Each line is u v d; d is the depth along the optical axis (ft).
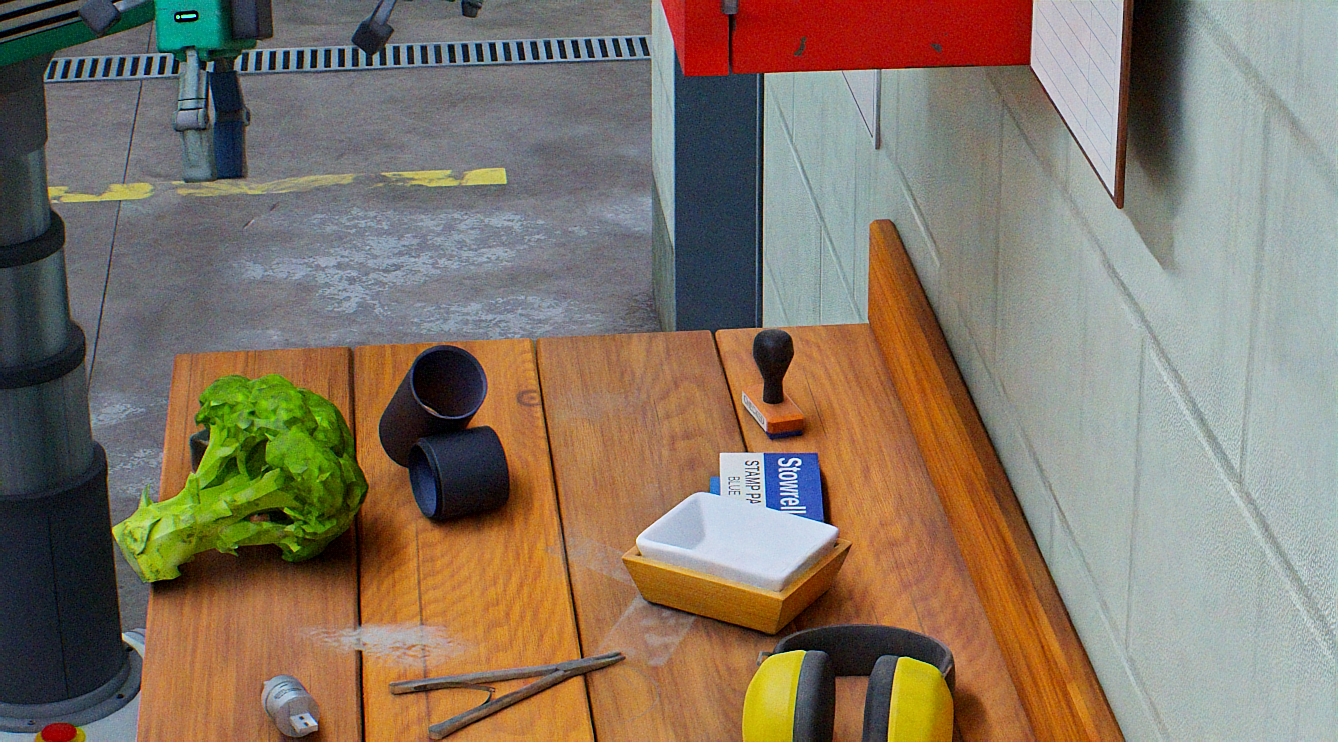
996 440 7.158
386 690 6.603
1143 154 5.671
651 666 6.762
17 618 9.230
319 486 6.872
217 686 6.573
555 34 19.918
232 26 7.366
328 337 15.416
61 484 9.186
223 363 8.094
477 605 6.970
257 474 7.001
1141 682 5.870
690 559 6.901
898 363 8.051
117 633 9.542
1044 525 6.676
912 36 6.157
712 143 14.411
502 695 6.613
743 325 14.793
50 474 9.146
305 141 17.952
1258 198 4.945
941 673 6.355
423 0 20.474
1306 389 4.735
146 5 8.867
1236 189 5.069
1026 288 6.749
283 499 6.946
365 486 7.046
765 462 7.602
